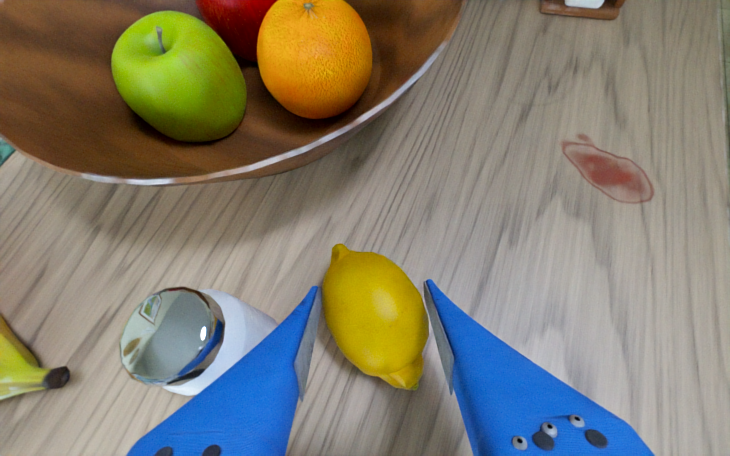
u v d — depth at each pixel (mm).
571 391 92
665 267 187
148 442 86
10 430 179
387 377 152
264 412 93
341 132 137
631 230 197
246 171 133
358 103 241
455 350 114
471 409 93
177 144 236
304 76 192
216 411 93
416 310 149
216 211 226
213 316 119
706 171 209
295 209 221
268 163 134
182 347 112
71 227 230
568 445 77
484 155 227
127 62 189
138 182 135
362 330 142
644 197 205
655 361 168
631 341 173
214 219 223
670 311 177
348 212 217
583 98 240
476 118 240
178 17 202
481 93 250
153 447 84
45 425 179
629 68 248
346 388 174
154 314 117
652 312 178
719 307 176
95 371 189
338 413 170
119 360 190
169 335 113
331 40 185
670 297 180
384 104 141
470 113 243
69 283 213
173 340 112
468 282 192
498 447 79
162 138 236
